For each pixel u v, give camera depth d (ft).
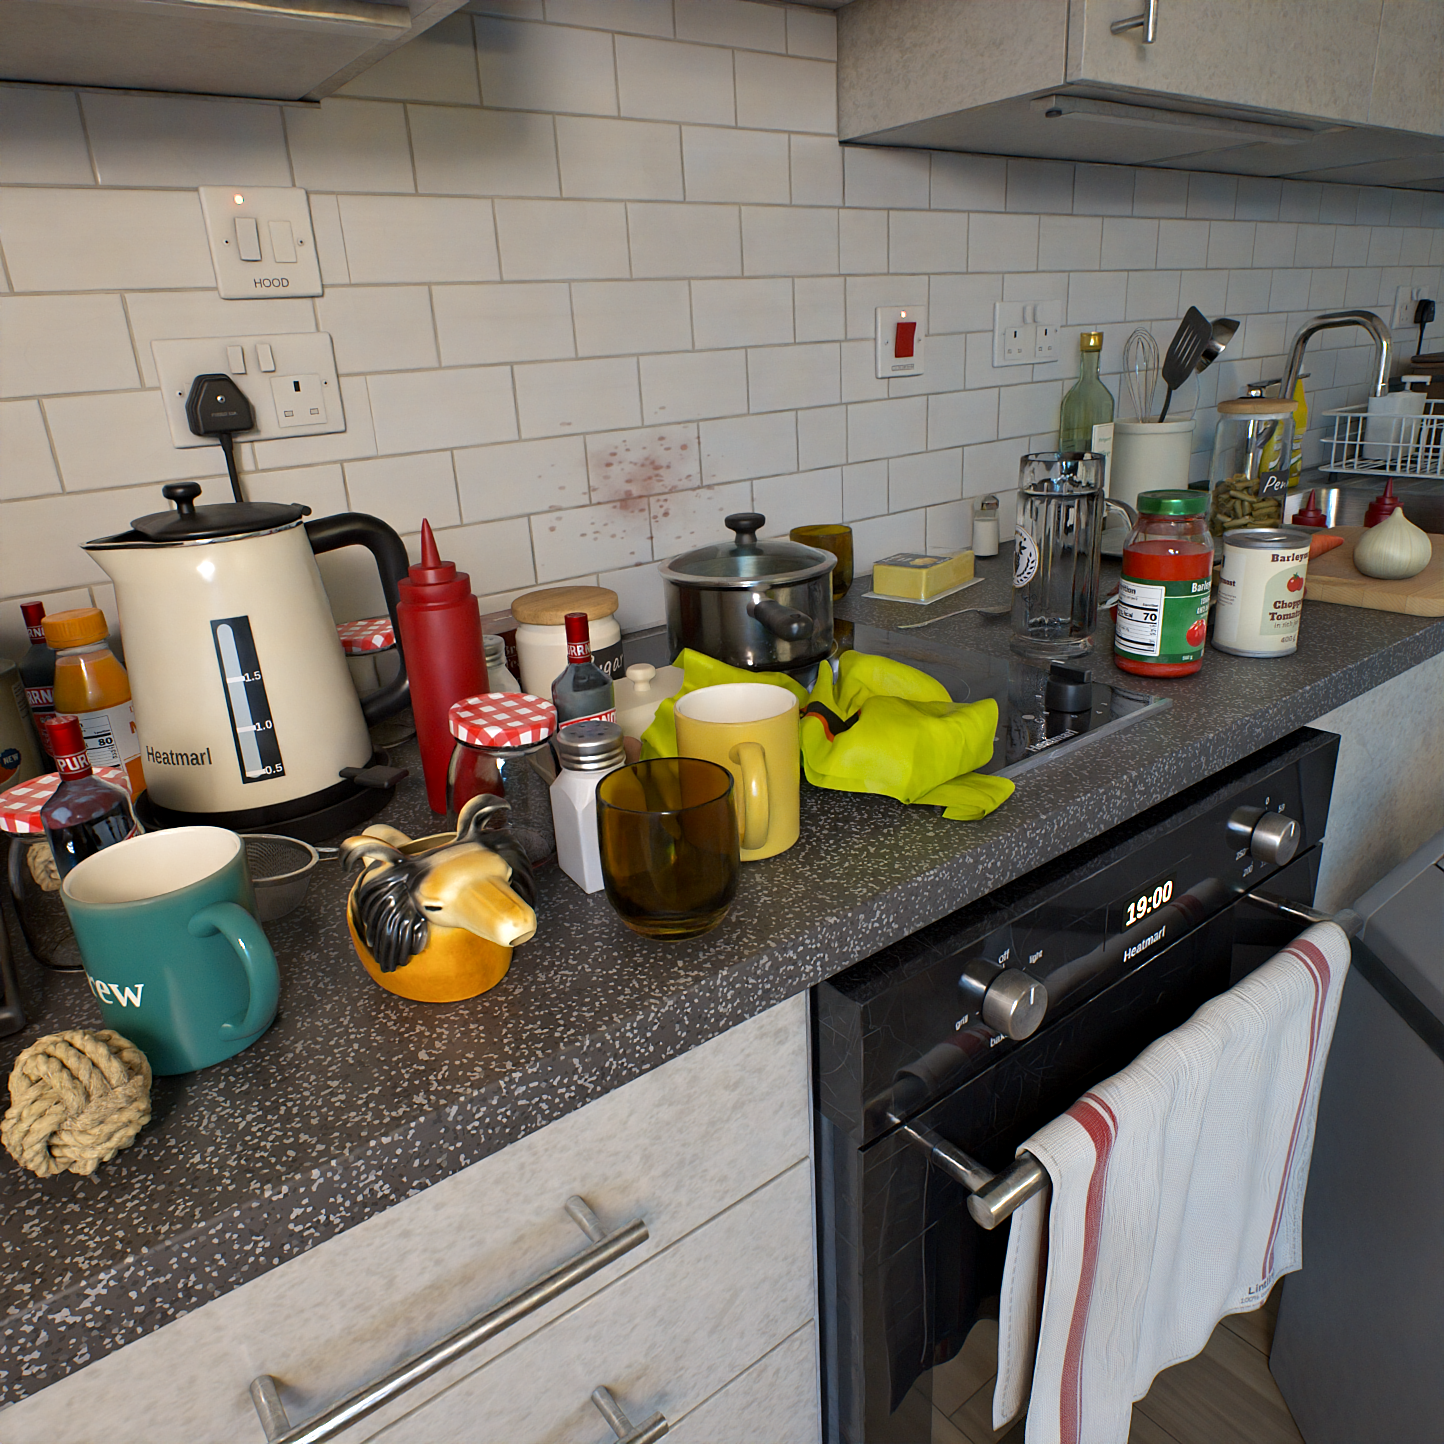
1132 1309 2.474
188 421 2.822
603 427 3.649
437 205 3.125
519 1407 1.845
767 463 4.129
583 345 3.526
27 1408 1.313
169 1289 1.321
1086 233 4.958
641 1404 2.048
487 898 1.606
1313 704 3.015
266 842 2.155
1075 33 3.132
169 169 2.696
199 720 2.239
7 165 2.496
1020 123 3.806
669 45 3.448
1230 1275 2.863
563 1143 1.755
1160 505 2.949
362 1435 1.648
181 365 2.795
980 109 3.513
